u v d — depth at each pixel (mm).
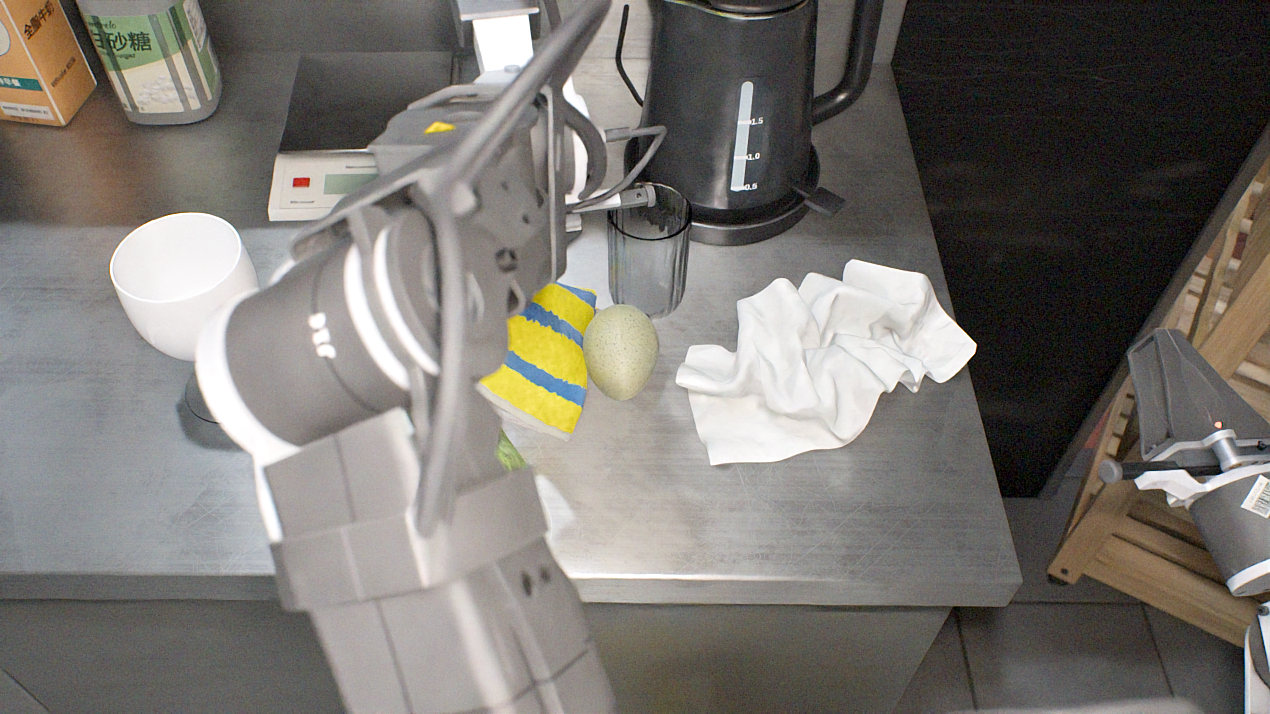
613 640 921
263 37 1077
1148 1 1077
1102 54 1125
